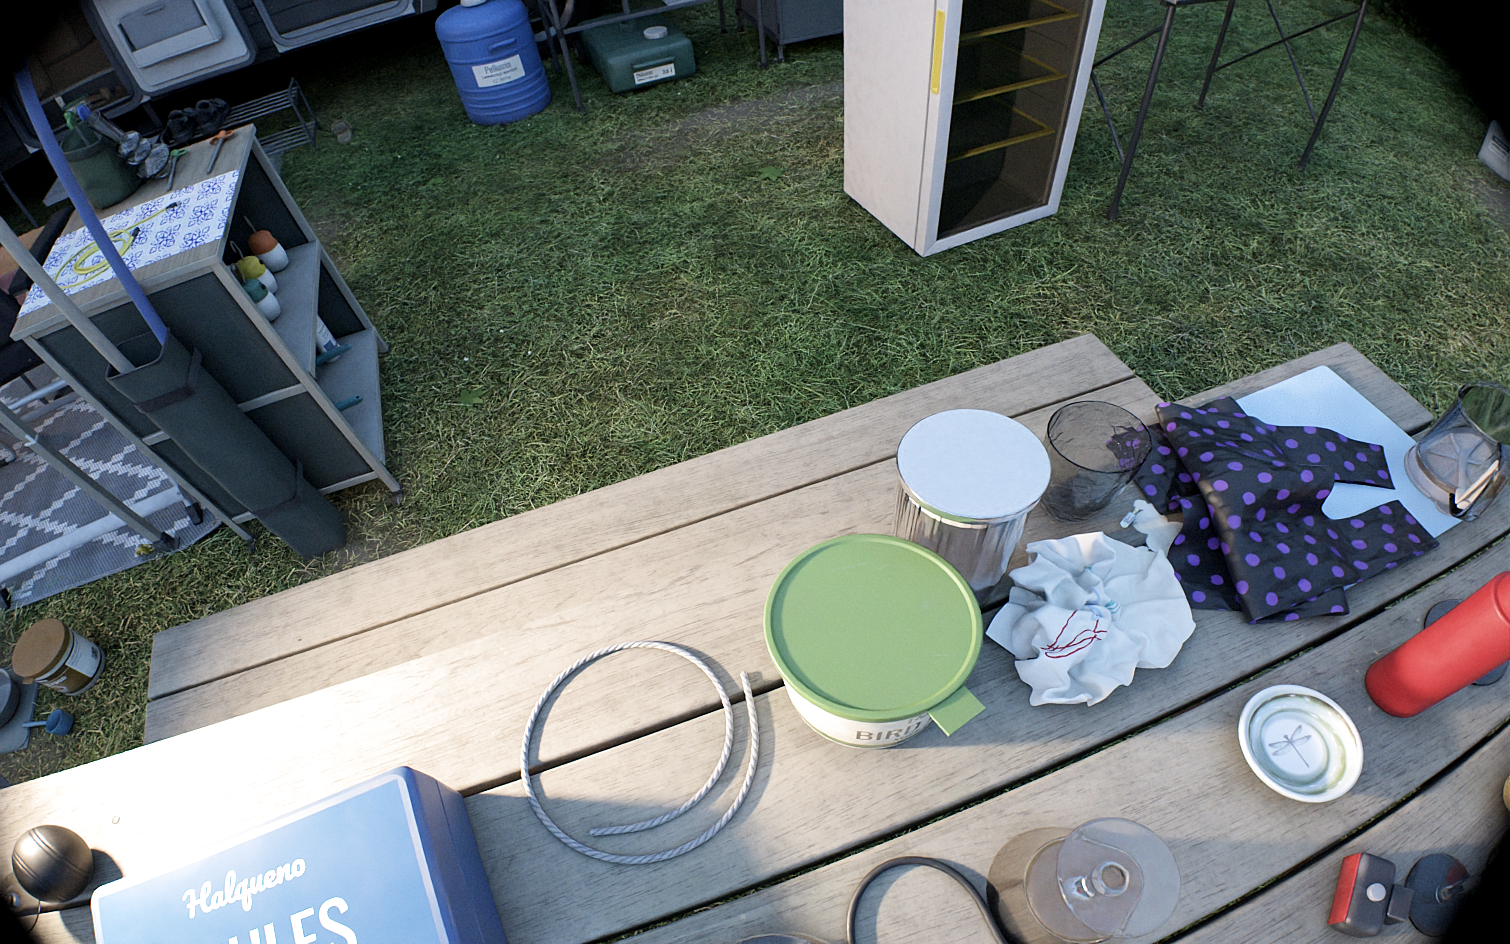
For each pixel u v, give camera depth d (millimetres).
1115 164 2320
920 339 1862
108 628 1570
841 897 496
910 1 1603
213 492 1546
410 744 596
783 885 505
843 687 476
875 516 691
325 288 1855
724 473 1121
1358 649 558
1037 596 603
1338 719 510
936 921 479
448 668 636
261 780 585
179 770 595
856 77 1963
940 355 1833
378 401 1798
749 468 1122
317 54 3915
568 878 520
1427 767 491
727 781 554
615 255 2259
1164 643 572
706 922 494
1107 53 2867
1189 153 2349
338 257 2440
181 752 605
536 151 2757
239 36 2620
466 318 2138
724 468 1127
